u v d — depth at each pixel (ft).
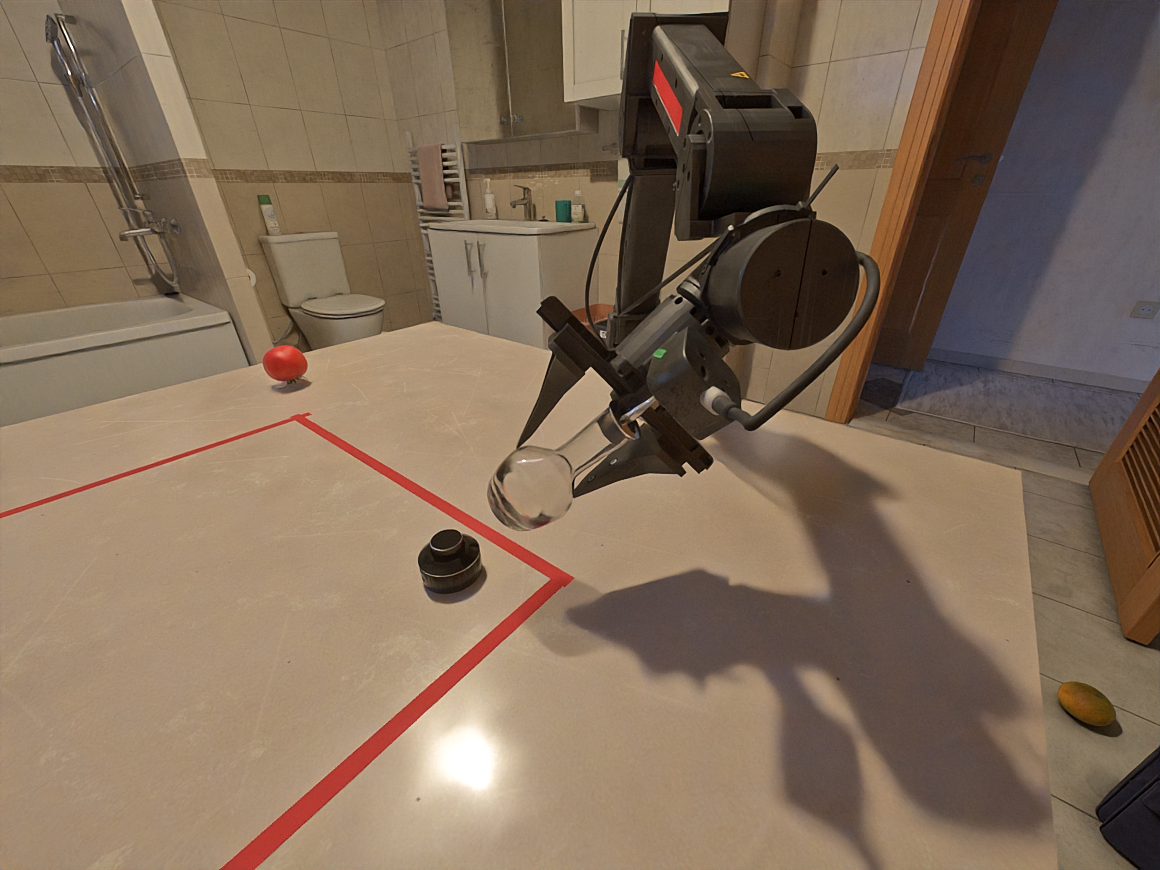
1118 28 6.612
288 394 2.375
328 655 1.030
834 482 1.604
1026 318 8.377
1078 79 7.002
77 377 5.281
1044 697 3.222
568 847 0.723
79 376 5.292
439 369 2.679
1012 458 5.993
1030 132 7.503
